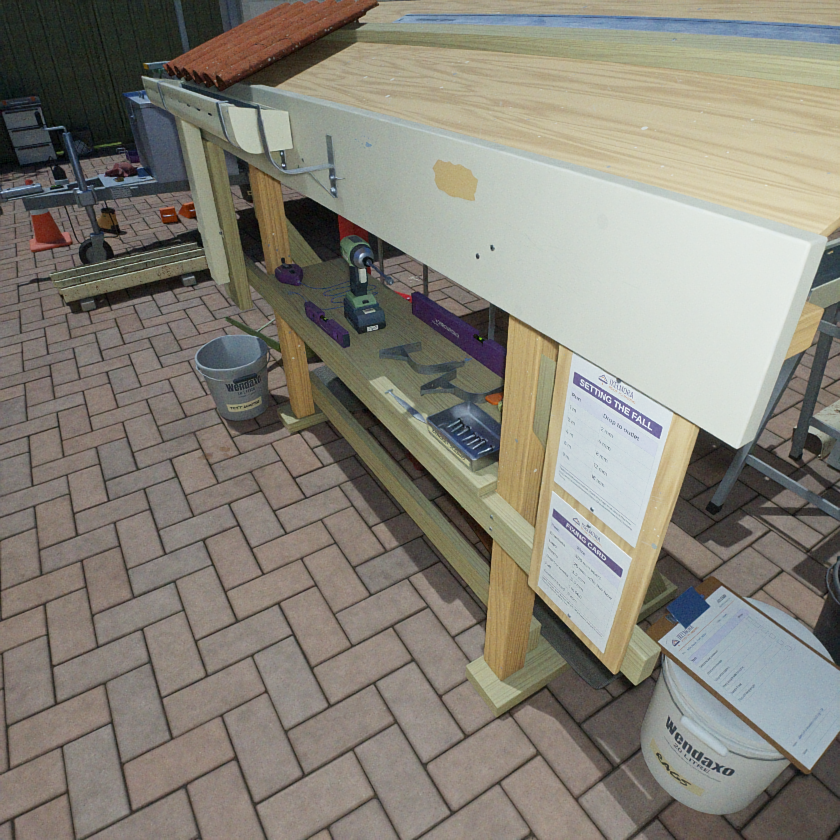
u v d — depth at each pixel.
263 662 1.452
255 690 1.392
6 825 1.141
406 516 1.855
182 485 1.997
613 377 0.655
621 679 1.393
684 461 0.609
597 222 0.569
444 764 1.246
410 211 0.868
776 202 0.486
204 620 1.554
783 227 0.432
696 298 0.501
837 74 0.571
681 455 0.608
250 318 3.027
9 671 1.429
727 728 0.945
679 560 1.684
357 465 2.062
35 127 6.190
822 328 1.537
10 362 2.721
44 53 6.303
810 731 0.928
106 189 3.481
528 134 0.722
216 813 1.169
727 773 1.026
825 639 1.355
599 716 1.321
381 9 1.531
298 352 2.073
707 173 0.546
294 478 2.019
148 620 1.555
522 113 0.771
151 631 1.528
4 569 1.700
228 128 1.136
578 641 1.339
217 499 1.935
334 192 1.073
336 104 0.991
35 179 5.822
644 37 0.761
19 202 5.107
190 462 2.095
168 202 4.880
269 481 2.002
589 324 0.624
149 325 2.995
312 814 1.168
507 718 1.324
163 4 6.644
